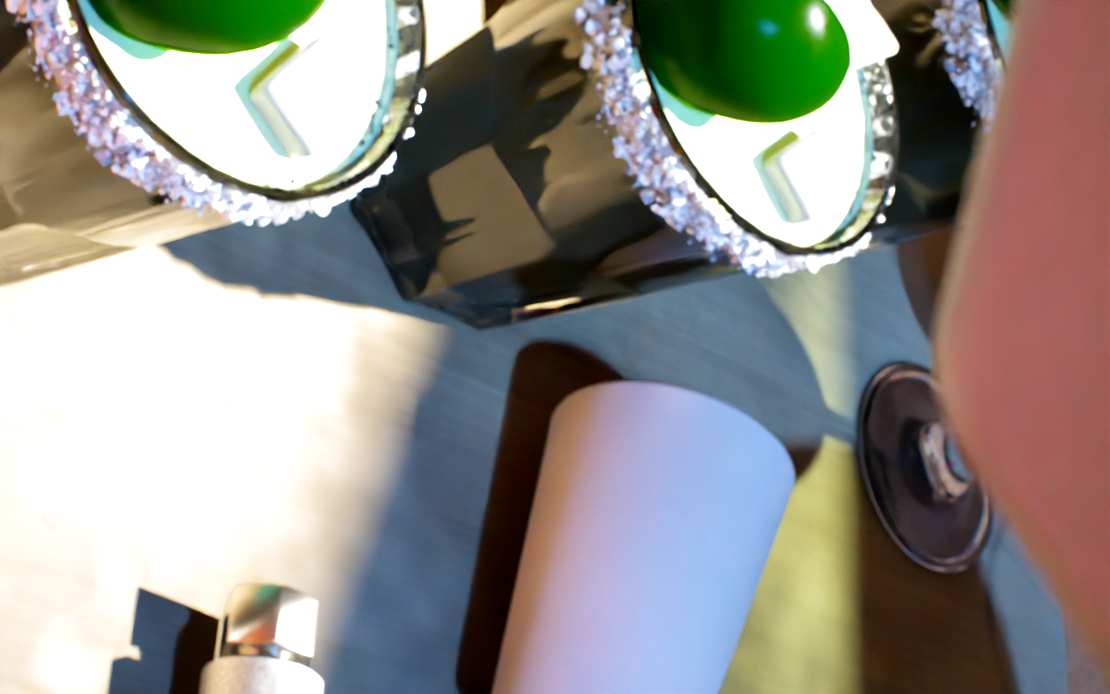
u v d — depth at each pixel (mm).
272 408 621
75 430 579
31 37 483
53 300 585
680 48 586
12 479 564
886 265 804
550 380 689
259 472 613
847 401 773
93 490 578
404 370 654
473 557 653
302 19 493
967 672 778
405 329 658
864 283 794
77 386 583
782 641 724
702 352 734
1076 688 1145
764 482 646
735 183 603
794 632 729
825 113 634
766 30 584
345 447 633
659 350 721
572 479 641
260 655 566
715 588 630
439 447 655
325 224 648
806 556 741
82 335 588
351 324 645
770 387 750
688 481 634
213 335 614
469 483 658
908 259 813
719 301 745
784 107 593
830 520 753
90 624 568
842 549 753
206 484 601
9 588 556
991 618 793
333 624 616
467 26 703
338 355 640
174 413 600
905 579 769
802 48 587
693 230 599
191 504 596
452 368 665
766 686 715
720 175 600
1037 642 807
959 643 779
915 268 814
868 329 789
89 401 584
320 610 614
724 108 591
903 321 803
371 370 646
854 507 762
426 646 634
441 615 640
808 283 775
